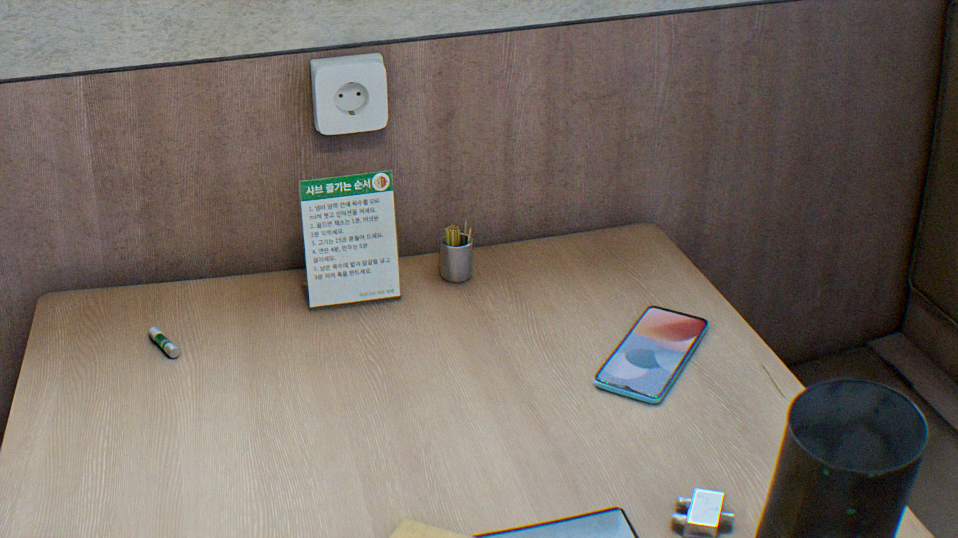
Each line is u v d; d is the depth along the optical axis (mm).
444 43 1157
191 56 1161
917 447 481
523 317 1038
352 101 1155
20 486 863
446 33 1162
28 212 1216
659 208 1219
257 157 1195
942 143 1117
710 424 802
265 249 1229
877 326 1285
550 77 1168
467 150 1194
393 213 1105
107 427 942
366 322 1076
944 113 1110
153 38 1155
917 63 1165
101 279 1241
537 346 981
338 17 1148
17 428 952
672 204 1217
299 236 1225
